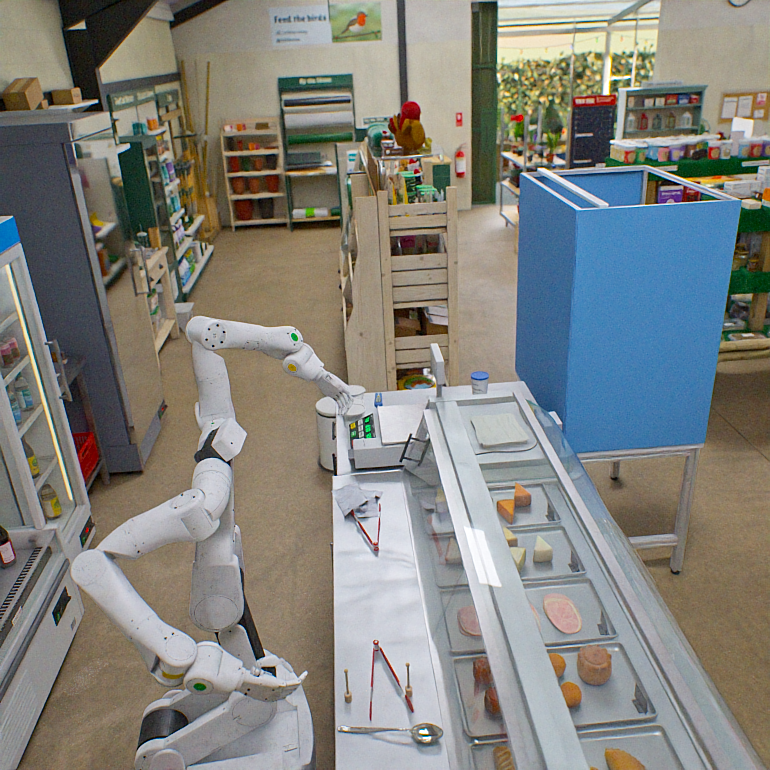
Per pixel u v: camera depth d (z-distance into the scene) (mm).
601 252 2884
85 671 3230
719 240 2898
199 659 1657
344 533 2574
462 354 6313
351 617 2192
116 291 4420
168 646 1632
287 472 4678
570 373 3096
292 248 10005
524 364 3869
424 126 11127
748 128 8398
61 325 4276
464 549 2003
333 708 2985
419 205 4370
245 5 10264
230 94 10727
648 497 4235
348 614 2204
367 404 3497
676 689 1487
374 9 10407
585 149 8666
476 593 1841
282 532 4096
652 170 3598
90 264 4153
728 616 3347
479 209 11750
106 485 4640
